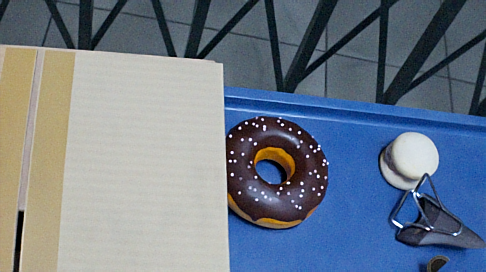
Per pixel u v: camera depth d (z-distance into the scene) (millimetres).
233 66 1542
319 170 631
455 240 638
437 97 1623
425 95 1618
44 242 423
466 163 719
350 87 1582
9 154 446
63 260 421
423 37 1055
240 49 1569
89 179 451
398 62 1650
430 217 656
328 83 1574
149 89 493
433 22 1023
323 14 1010
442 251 662
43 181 443
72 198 442
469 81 1672
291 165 642
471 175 713
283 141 640
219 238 450
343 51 1630
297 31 1629
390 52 1660
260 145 635
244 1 1641
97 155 460
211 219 455
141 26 1544
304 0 1682
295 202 611
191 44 1091
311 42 1065
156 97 491
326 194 666
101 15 1536
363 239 651
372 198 675
